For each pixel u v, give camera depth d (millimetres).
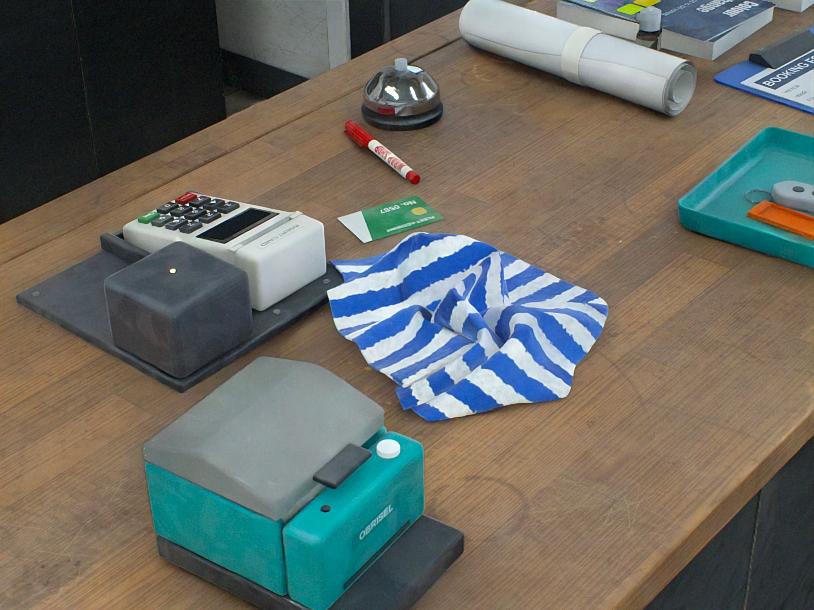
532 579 940
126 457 1055
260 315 1192
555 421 1080
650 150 1451
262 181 1412
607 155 1444
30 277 1270
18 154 3051
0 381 1138
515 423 1079
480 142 1474
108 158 3248
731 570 1130
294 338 1180
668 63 1486
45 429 1085
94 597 934
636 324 1187
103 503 1012
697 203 1338
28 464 1050
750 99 1546
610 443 1057
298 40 3588
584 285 1240
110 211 1373
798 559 1258
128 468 1044
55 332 1195
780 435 1061
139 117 3278
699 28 1652
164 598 932
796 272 1250
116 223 1348
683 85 1521
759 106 1531
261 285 1181
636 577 939
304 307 1202
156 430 1081
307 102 1564
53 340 1185
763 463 1042
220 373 1141
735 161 1389
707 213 1332
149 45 3228
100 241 1282
